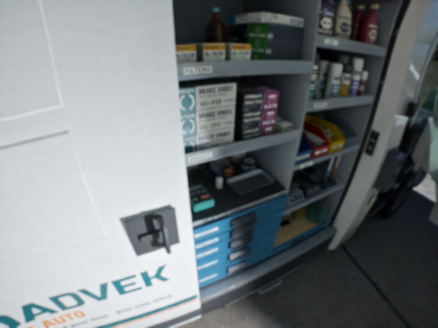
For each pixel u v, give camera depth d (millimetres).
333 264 1986
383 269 1852
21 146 384
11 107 348
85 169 478
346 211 1520
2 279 484
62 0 320
